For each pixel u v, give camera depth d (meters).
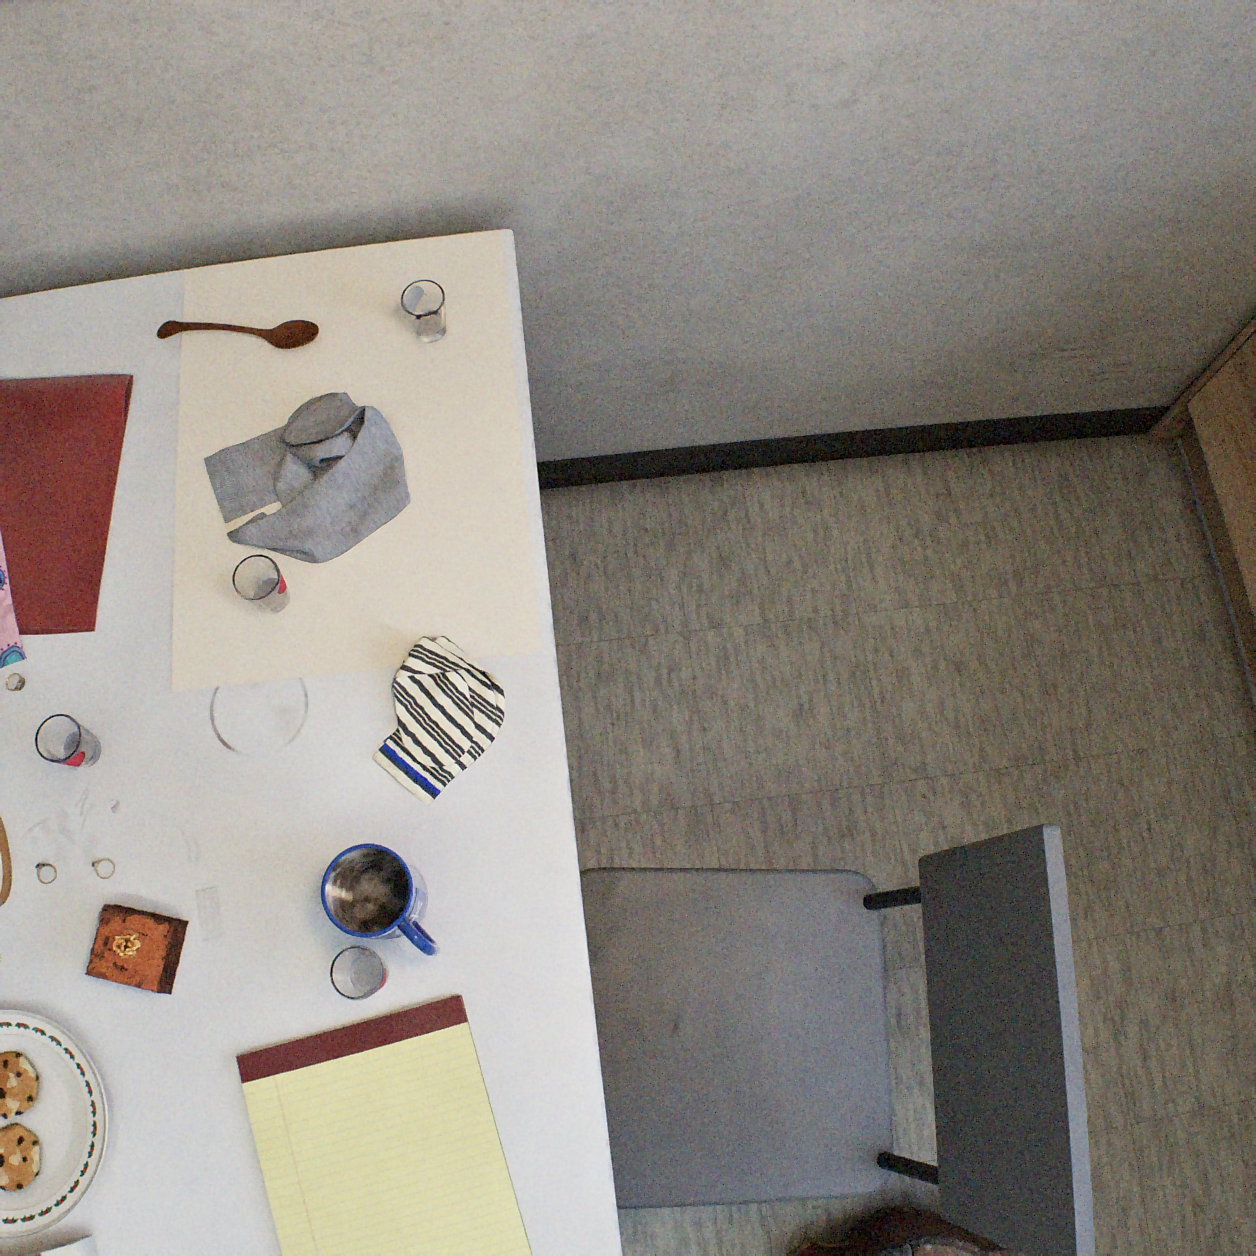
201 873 0.969
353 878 0.948
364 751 1.004
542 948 0.949
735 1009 1.201
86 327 1.150
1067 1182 0.802
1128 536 1.870
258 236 1.182
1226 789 1.731
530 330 1.434
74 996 0.934
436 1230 0.870
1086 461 1.916
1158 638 1.812
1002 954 0.931
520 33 0.958
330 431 1.075
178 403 1.118
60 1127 0.894
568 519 1.882
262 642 1.035
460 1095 0.904
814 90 1.065
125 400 1.118
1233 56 1.044
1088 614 1.826
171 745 1.006
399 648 1.033
